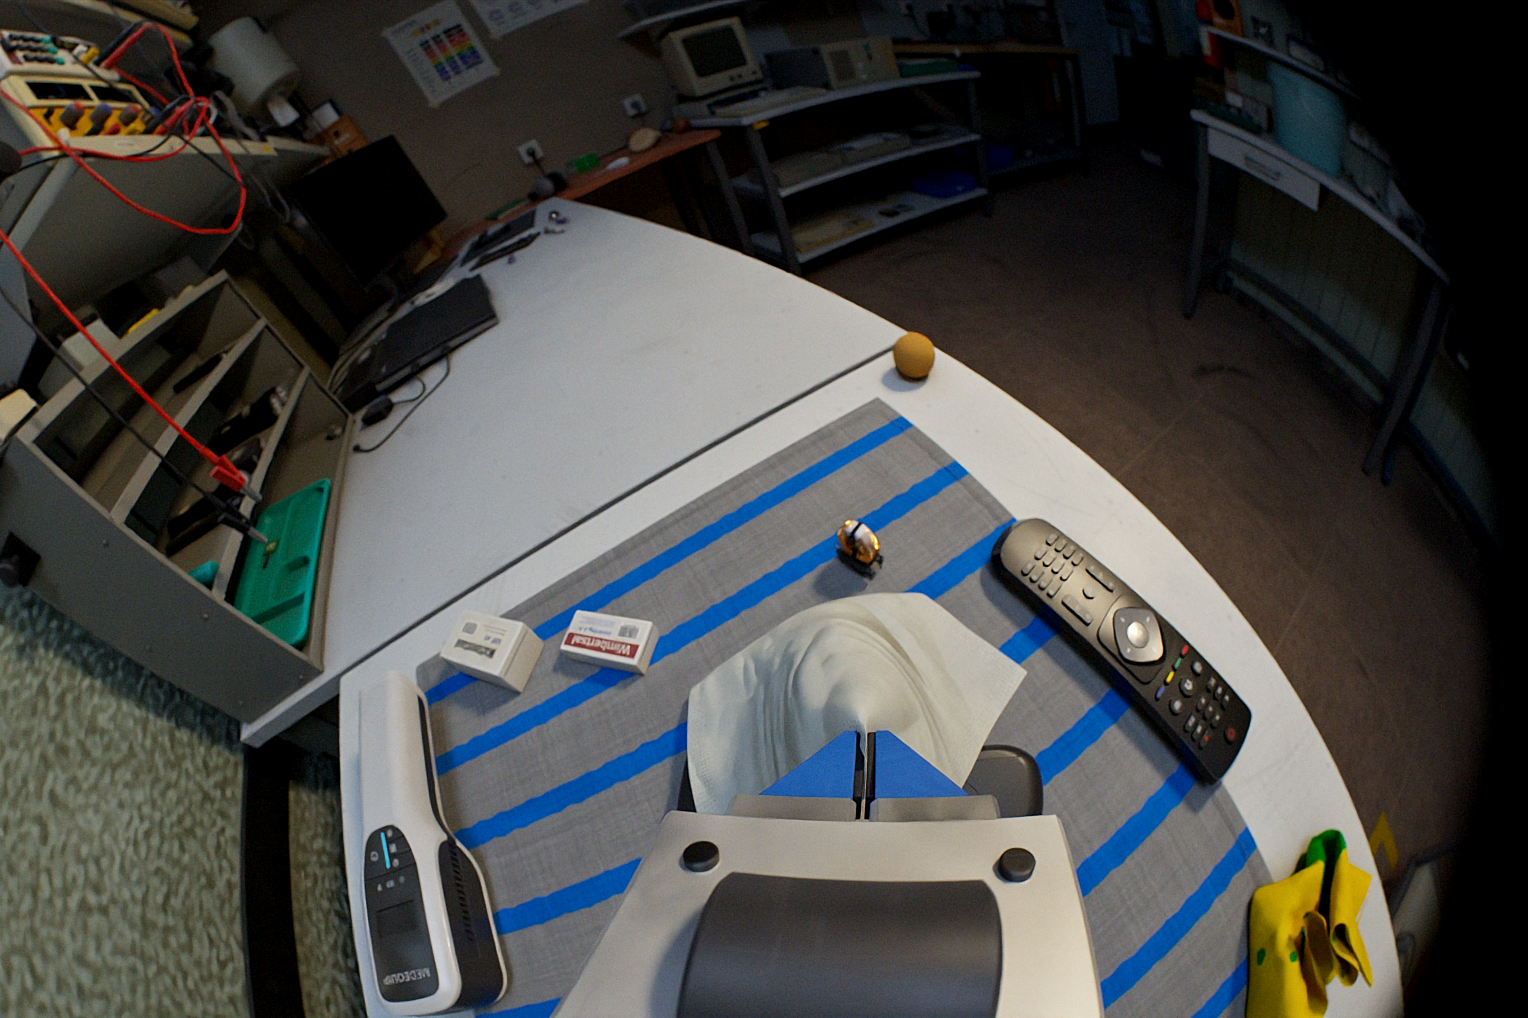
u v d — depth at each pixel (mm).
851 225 1609
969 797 82
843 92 1142
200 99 252
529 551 437
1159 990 96
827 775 106
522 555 437
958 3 1114
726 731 249
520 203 1601
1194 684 146
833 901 51
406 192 1204
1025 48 960
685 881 74
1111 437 903
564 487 459
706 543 357
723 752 243
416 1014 200
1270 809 97
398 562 514
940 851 64
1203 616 168
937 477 303
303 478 732
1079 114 1232
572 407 531
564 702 336
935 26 1264
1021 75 1441
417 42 1148
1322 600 388
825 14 1284
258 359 692
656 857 81
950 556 272
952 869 59
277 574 556
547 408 552
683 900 70
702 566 348
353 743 401
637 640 317
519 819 302
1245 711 122
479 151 1582
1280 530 522
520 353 675
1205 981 80
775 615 305
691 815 89
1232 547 608
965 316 1338
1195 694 145
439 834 268
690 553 358
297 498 658
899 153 1356
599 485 440
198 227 595
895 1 1174
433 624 436
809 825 79
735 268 575
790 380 415
